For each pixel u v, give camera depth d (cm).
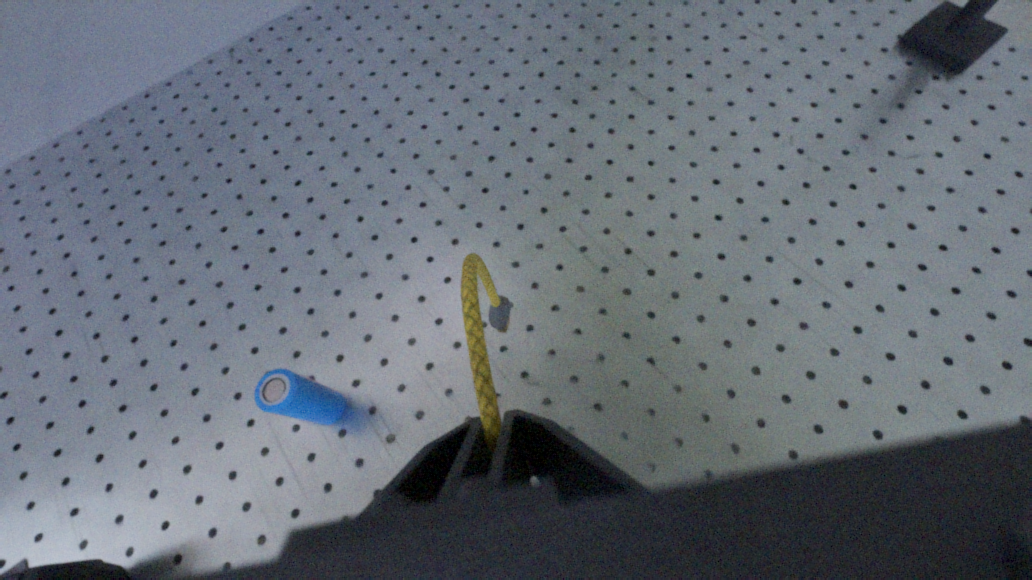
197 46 47.7
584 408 30.1
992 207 33.4
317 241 37.5
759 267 33.1
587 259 34.6
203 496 29.9
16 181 43.5
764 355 30.4
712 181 36.8
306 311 34.9
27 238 40.5
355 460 30.0
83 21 40.9
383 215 38.0
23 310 37.3
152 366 34.1
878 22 42.2
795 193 35.4
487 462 8.9
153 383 33.5
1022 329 29.7
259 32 49.8
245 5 47.9
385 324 33.9
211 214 39.7
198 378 33.4
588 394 30.4
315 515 28.8
